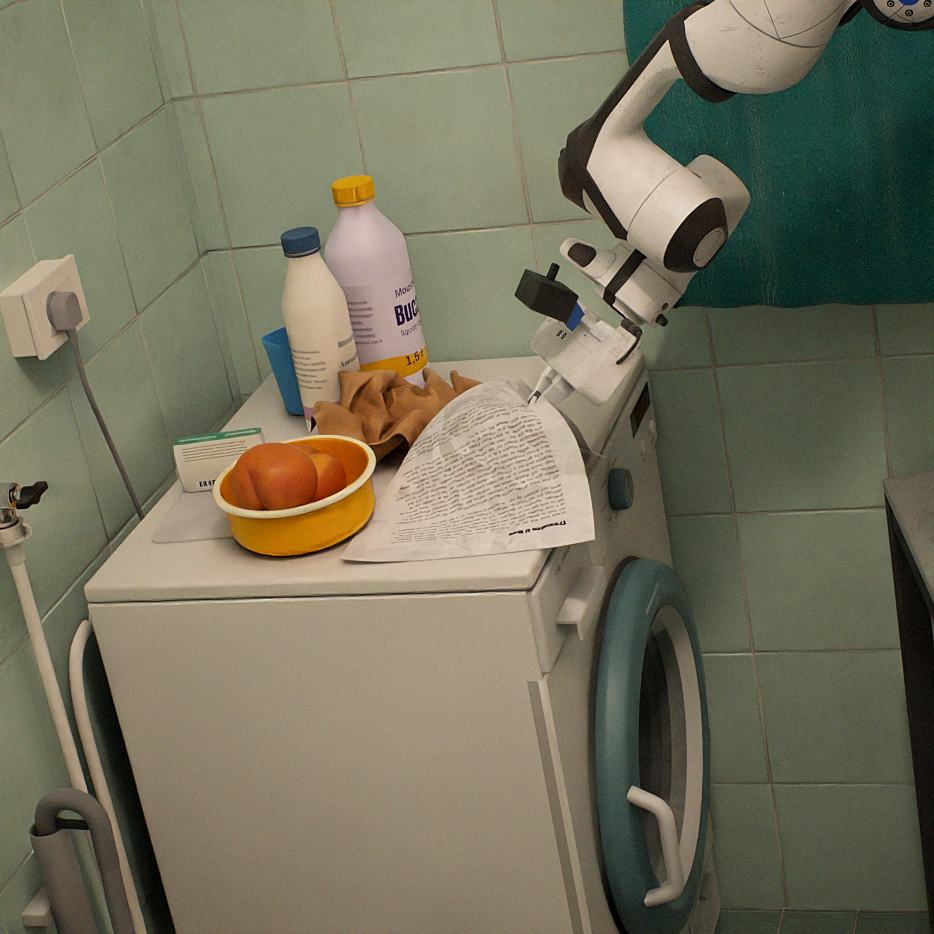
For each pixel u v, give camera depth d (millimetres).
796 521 2762
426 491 2346
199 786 2410
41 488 2199
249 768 2381
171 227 2719
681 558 2828
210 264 2825
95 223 2526
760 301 2553
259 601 2284
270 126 2721
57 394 2422
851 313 2626
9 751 2288
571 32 2568
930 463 2681
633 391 2641
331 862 2407
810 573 2789
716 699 2905
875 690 2836
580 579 2334
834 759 2897
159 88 2704
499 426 2293
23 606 2249
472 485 2315
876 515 2730
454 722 2284
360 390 2529
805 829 2956
